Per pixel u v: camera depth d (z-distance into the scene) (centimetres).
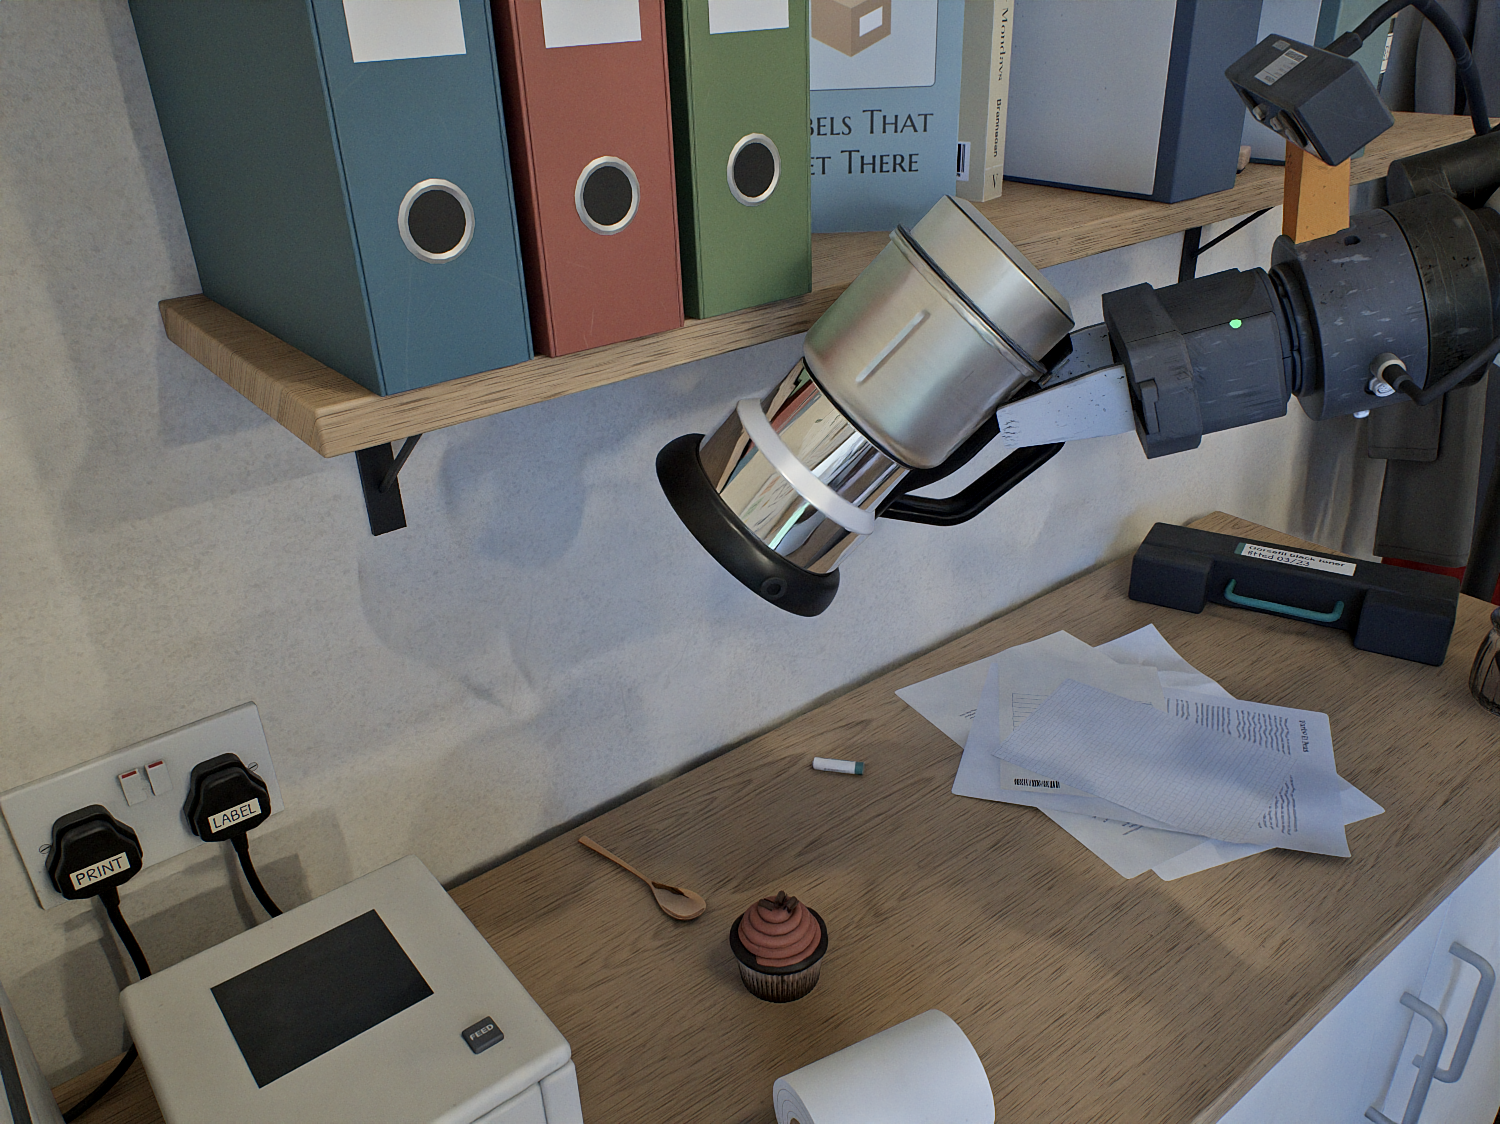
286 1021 59.9
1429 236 49.8
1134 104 77.2
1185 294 56.3
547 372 53.0
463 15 44.8
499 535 82.8
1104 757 99.6
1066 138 82.0
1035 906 84.8
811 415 55.3
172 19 53.2
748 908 78.8
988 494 61.7
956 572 117.8
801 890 87.1
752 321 59.4
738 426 56.9
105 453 65.1
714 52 52.1
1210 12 72.9
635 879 88.8
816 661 109.1
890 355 53.0
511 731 89.6
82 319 62.1
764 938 76.1
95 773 70.1
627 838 92.9
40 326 61.0
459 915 66.3
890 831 92.6
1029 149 84.7
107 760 70.3
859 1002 77.7
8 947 71.4
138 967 74.0
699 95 52.4
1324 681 109.1
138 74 59.9
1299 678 109.7
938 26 67.8
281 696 76.7
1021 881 87.2
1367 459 169.7
